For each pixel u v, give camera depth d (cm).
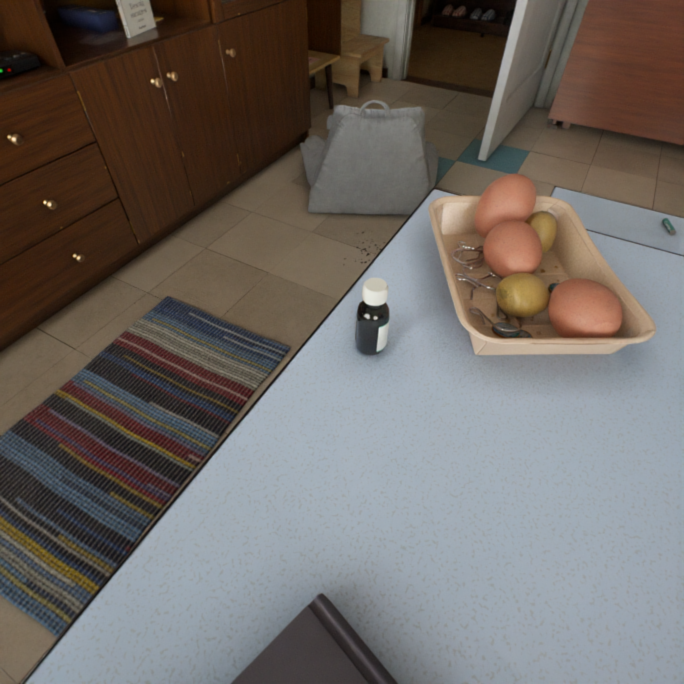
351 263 163.8
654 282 49.3
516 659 26.0
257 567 29.2
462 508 32.0
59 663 25.7
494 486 33.1
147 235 159.0
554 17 229.0
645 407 38.0
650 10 197.3
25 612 87.1
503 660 25.9
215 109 164.9
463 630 26.9
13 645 83.9
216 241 172.5
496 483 33.3
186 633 26.7
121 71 128.2
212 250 168.6
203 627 26.9
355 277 158.3
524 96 238.0
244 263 163.5
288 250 168.9
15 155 112.3
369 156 168.7
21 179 115.6
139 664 25.7
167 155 153.6
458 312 39.8
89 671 25.4
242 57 167.1
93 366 129.1
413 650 26.2
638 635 26.8
